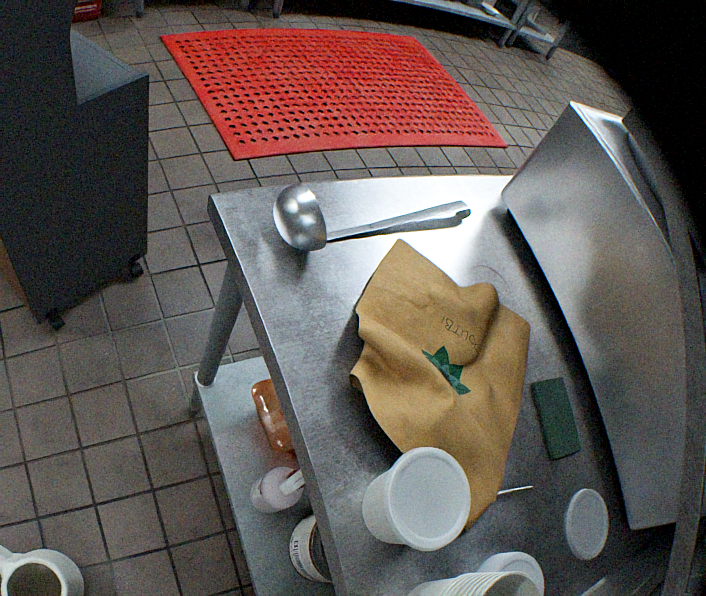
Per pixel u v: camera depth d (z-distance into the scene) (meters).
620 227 0.414
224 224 0.624
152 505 1.388
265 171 1.691
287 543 1.126
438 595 0.427
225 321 0.886
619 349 0.478
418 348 0.580
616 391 0.499
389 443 0.552
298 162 1.708
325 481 0.541
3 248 1.100
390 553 0.519
